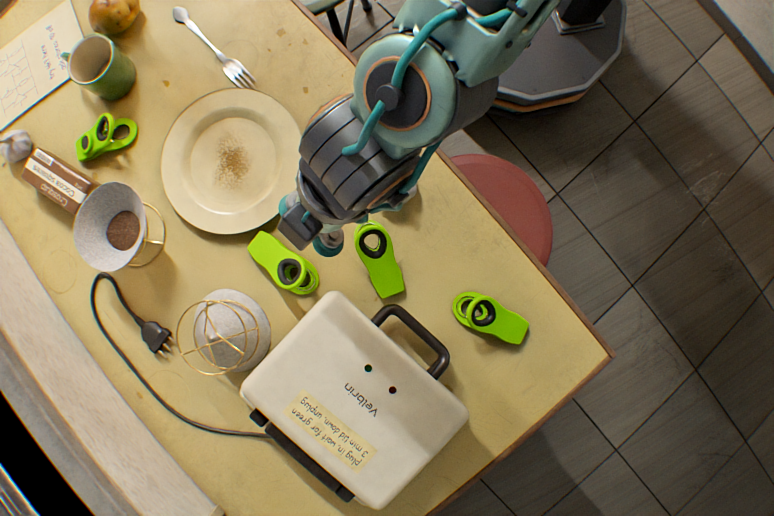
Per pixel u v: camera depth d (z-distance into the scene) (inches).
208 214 30.78
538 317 31.18
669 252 61.05
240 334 28.73
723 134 61.89
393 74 12.60
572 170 61.48
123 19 30.07
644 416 60.03
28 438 20.97
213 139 31.44
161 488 27.24
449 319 31.16
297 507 30.54
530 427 30.86
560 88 51.69
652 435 59.91
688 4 62.79
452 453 30.76
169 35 31.99
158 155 31.58
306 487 30.61
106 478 21.67
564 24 51.29
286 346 27.42
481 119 61.75
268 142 31.43
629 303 60.73
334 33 51.04
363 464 26.88
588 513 59.39
